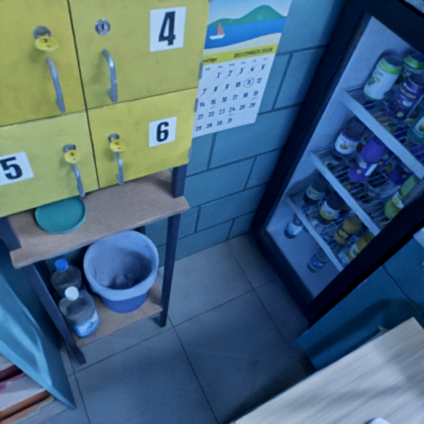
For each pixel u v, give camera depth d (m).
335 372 0.694
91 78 0.462
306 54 1.012
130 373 1.384
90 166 0.581
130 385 1.361
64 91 0.458
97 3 0.395
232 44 0.858
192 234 1.552
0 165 0.498
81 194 0.582
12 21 0.370
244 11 0.804
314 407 0.653
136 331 1.477
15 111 0.447
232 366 1.454
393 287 0.920
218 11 0.772
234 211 1.570
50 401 1.184
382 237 1.001
